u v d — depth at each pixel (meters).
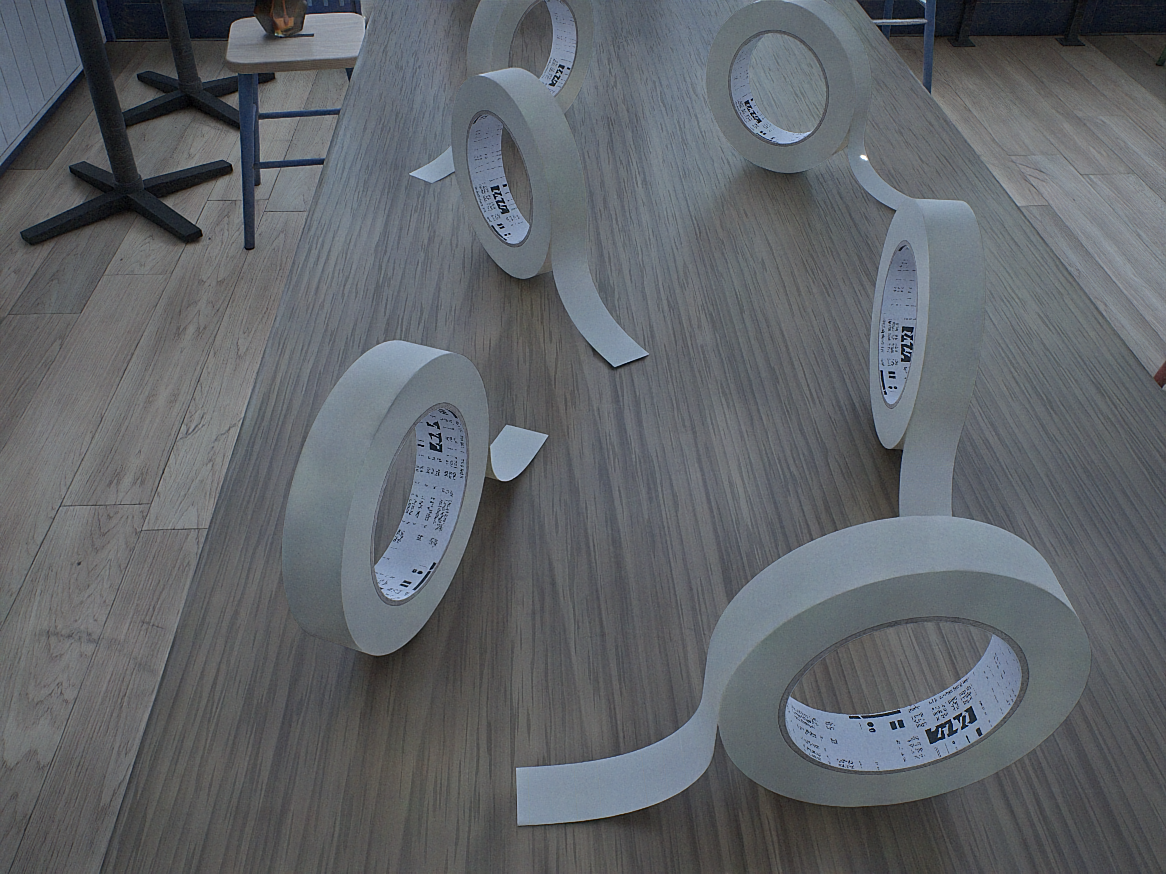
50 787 1.500
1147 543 0.397
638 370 0.479
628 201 0.607
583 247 0.503
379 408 0.301
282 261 2.635
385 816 0.307
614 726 0.332
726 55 0.621
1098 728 0.334
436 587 0.365
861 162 0.612
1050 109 3.433
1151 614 0.370
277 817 0.307
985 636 0.362
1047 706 0.288
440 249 0.562
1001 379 0.477
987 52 3.834
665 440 0.441
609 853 0.299
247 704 0.337
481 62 0.624
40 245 2.683
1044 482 0.423
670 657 0.353
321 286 0.532
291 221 2.796
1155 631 0.364
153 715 0.335
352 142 0.664
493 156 0.543
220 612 0.366
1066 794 0.315
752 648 0.265
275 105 3.389
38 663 1.669
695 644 0.358
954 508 0.411
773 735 0.287
